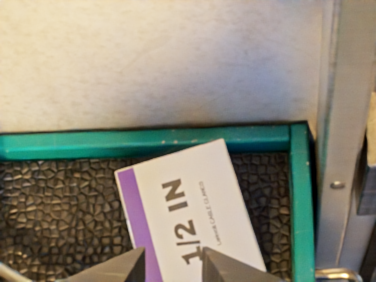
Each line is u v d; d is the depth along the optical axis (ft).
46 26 1.495
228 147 1.857
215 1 1.411
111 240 1.818
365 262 2.831
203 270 0.680
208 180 1.601
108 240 1.819
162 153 1.897
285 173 1.833
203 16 1.456
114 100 1.774
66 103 1.792
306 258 1.684
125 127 1.903
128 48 1.567
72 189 1.888
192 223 1.565
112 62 1.618
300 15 1.444
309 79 1.666
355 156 1.635
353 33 1.200
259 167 1.849
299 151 1.796
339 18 1.165
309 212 1.729
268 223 1.785
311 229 1.712
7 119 1.874
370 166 1.609
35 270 1.809
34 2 1.421
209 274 0.645
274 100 1.758
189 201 1.587
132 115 1.842
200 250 1.538
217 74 1.656
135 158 1.902
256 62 1.607
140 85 1.707
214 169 1.610
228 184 1.591
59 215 1.863
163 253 1.546
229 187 1.588
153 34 1.517
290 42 1.532
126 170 1.635
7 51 1.582
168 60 1.607
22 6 1.433
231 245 1.534
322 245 2.218
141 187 1.614
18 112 1.839
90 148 1.880
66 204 1.873
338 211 1.951
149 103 1.784
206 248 0.678
